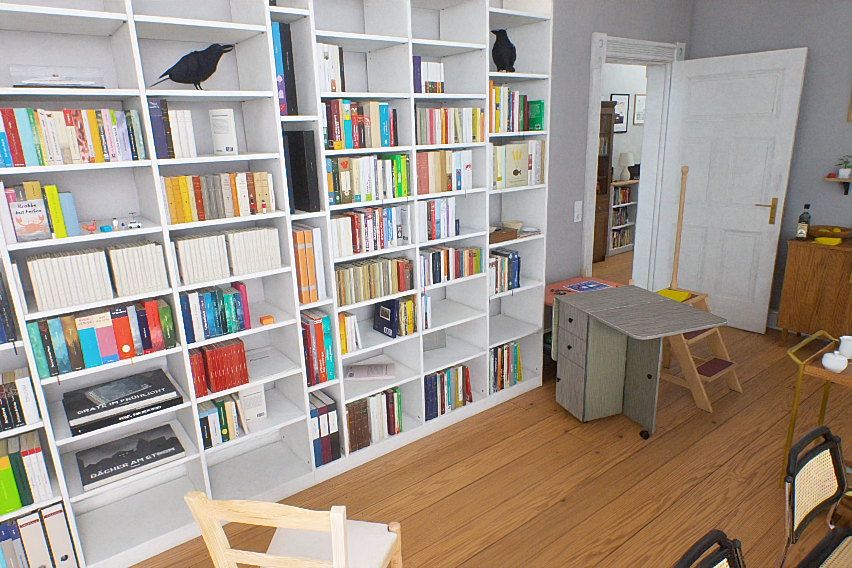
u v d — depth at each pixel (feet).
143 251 6.957
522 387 12.157
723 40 15.156
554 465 9.602
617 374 10.614
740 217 14.886
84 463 7.576
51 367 6.604
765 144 14.114
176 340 7.701
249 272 7.854
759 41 14.470
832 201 13.868
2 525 6.623
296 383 8.980
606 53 13.617
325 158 8.444
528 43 10.935
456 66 10.294
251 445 9.878
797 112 13.474
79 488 7.193
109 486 7.259
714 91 14.734
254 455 9.690
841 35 13.087
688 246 16.108
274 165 7.976
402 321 9.773
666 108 15.872
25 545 6.797
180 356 7.693
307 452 9.194
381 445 9.997
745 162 14.541
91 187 7.636
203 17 8.058
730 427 10.610
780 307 13.919
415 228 9.468
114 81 7.549
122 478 7.362
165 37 7.548
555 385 12.539
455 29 10.126
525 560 7.528
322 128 8.057
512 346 11.725
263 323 8.157
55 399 7.891
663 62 15.519
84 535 7.867
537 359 12.436
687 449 9.945
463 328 11.661
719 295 15.749
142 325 7.132
